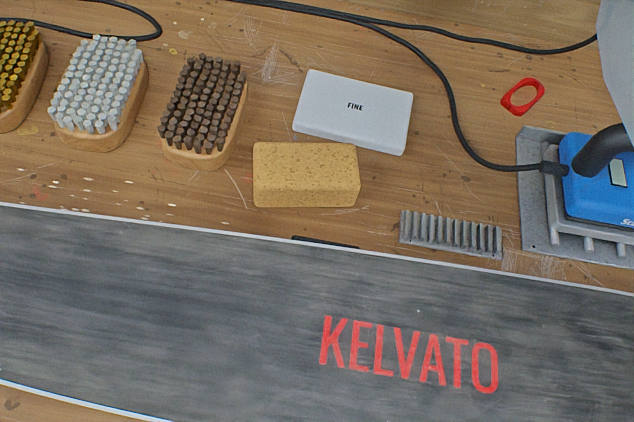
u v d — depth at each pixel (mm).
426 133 586
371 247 509
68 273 297
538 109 621
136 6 633
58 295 291
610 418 286
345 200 512
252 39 627
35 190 501
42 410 409
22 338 277
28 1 620
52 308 287
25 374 269
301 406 274
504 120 607
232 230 502
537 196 554
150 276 301
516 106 608
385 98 583
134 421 413
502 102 614
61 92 515
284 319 296
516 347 301
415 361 291
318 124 556
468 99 617
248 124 566
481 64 647
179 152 509
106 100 512
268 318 295
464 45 660
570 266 522
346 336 294
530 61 659
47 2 622
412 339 297
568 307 317
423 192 547
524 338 304
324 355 288
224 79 545
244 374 279
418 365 290
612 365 302
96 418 411
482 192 554
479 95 622
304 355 287
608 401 291
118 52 543
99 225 313
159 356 280
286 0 666
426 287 314
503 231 534
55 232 309
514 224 539
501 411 283
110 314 288
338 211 525
